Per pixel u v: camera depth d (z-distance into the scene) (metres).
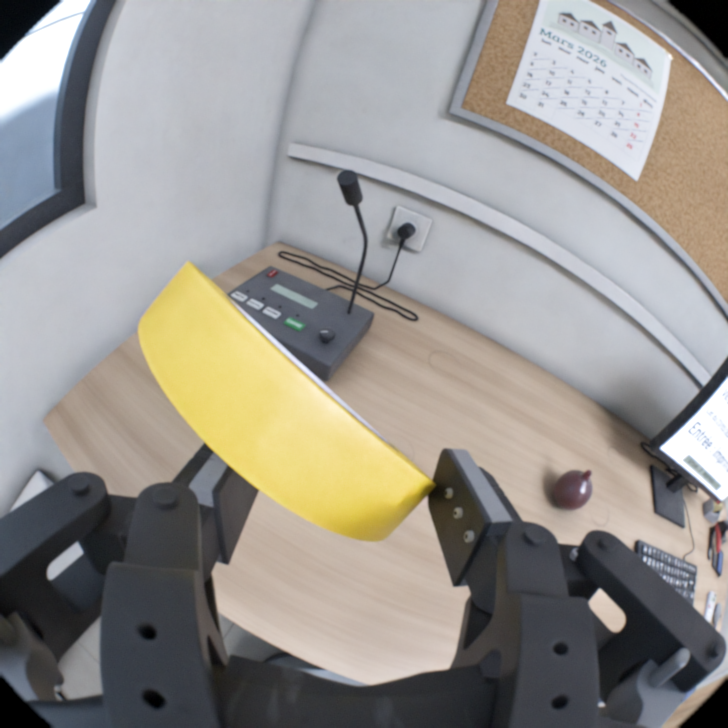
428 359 0.655
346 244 0.782
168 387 0.057
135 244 0.462
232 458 0.056
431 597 0.344
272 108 0.556
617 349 0.612
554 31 0.230
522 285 0.651
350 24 0.384
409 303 0.778
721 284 0.341
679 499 0.521
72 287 0.361
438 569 0.374
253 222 0.777
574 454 0.571
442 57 0.394
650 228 0.415
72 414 0.366
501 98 0.406
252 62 0.398
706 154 0.199
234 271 0.711
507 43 0.307
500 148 0.488
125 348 0.486
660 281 0.462
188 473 0.062
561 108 0.360
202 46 0.273
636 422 0.683
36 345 0.318
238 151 0.566
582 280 0.572
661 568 0.361
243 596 0.296
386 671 0.260
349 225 0.744
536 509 0.466
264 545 0.350
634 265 0.484
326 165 0.662
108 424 0.384
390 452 0.065
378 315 0.715
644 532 0.452
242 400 0.056
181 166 0.455
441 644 0.295
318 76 0.506
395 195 0.650
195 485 0.054
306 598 0.315
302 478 0.059
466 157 0.531
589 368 0.681
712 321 0.408
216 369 0.057
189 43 0.245
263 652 0.685
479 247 0.646
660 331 0.507
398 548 0.387
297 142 0.644
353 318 0.606
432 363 0.650
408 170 0.601
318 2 0.341
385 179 0.618
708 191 0.253
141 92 0.256
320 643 0.276
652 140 0.285
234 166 0.587
